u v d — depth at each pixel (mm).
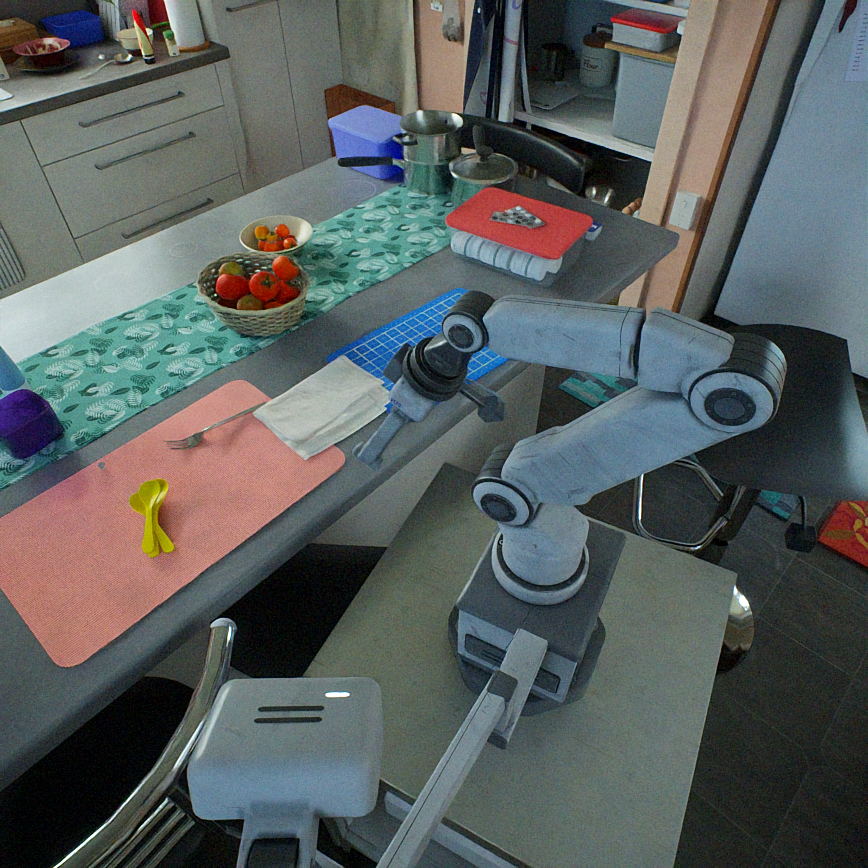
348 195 1718
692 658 996
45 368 1248
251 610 1221
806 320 2509
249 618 1209
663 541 1486
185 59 2404
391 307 1373
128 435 1124
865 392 2501
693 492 2178
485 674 936
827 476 1189
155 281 1450
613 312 564
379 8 2661
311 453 1082
